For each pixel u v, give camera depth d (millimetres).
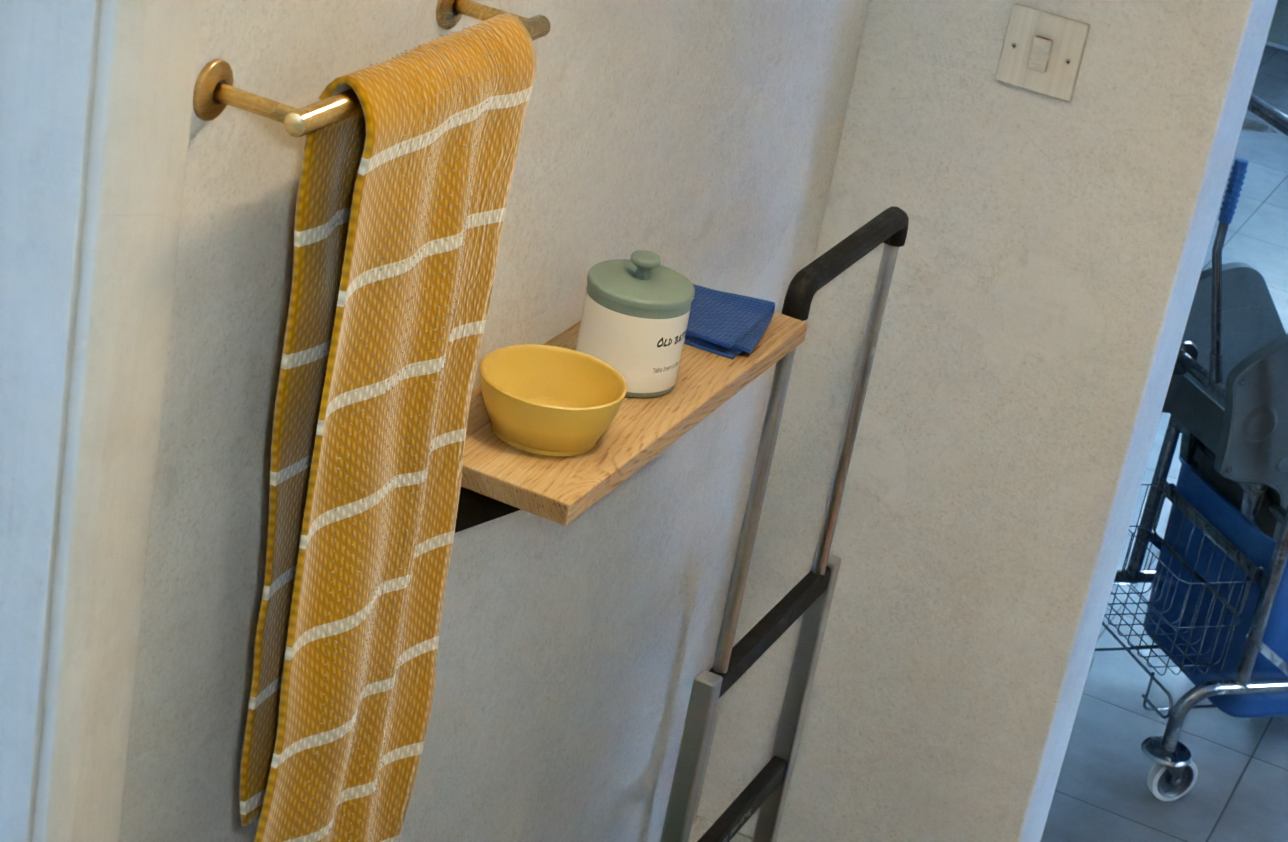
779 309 2848
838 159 2857
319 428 1700
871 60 2802
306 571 1769
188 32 1535
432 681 2008
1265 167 6627
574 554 2503
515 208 2103
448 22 1871
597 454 2068
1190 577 3794
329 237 1705
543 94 2079
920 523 2959
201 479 1769
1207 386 3610
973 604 2964
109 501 1631
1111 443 2827
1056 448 2857
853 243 2522
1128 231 2741
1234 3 2616
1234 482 3699
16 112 1518
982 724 3009
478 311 1875
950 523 2943
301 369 1725
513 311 2169
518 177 2088
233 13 1609
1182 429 3751
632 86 2246
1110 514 2857
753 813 2888
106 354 1574
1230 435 3501
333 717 1849
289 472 1768
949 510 2938
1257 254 5990
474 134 1763
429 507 1929
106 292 1554
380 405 1764
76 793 1716
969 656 2988
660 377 2178
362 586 1822
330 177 1679
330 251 1716
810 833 3161
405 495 1848
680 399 2193
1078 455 2848
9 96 1516
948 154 2799
